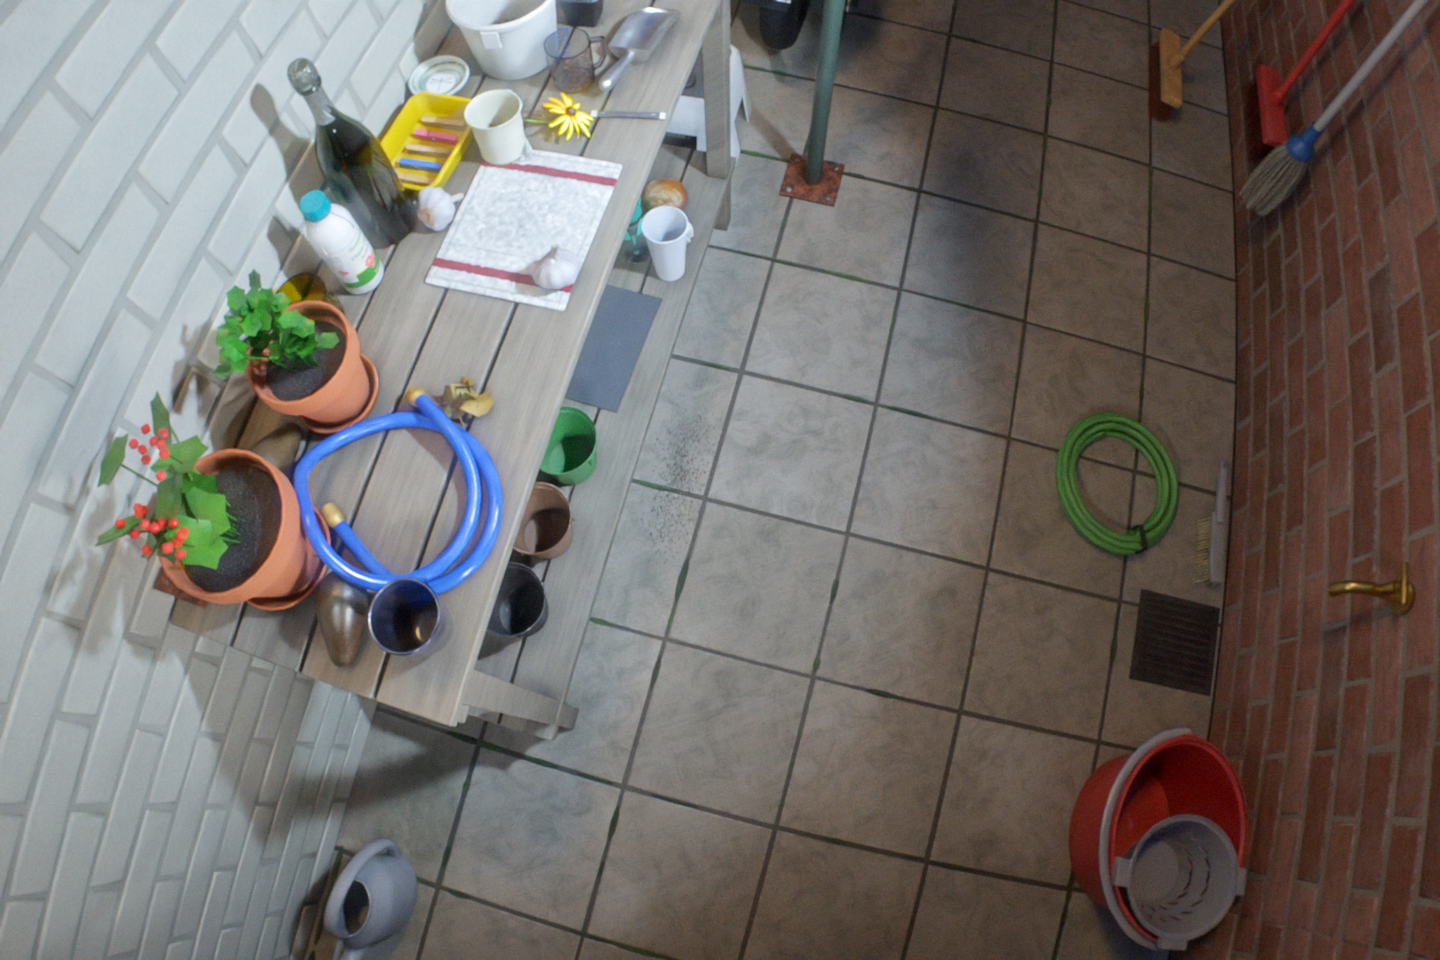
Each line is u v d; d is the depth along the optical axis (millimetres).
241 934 1250
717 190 1815
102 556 826
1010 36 2246
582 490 1602
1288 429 1614
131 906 946
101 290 740
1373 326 1349
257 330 835
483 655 1505
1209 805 1451
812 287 1968
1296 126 1751
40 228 642
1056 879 1561
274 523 862
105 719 868
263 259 994
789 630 1722
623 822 1603
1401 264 1279
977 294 1966
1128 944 1515
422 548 996
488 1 1193
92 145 670
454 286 1095
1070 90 2183
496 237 1120
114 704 882
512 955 1518
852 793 1622
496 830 1595
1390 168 1338
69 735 807
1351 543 1310
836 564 1764
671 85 1211
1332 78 1590
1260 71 1798
